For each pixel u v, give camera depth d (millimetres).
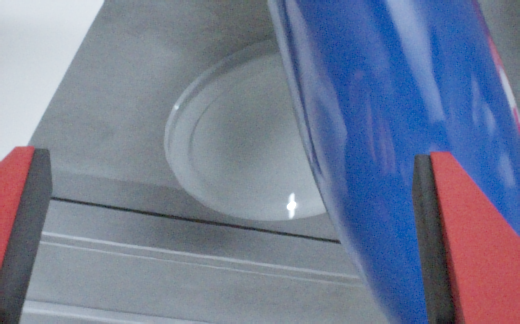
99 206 658
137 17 561
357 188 394
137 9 558
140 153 627
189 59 585
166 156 631
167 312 688
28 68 510
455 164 165
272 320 709
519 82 633
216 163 641
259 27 578
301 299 699
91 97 593
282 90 610
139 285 666
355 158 396
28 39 499
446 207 156
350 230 397
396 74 400
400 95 396
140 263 652
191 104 607
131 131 614
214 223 684
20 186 160
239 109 615
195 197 658
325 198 413
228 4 564
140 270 656
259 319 706
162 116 610
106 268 651
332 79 413
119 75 586
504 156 390
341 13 422
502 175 386
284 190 665
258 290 686
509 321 135
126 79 588
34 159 167
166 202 657
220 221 675
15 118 530
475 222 153
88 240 633
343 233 403
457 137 387
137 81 590
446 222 153
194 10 564
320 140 412
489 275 143
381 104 397
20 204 159
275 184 660
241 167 646
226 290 681
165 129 617
